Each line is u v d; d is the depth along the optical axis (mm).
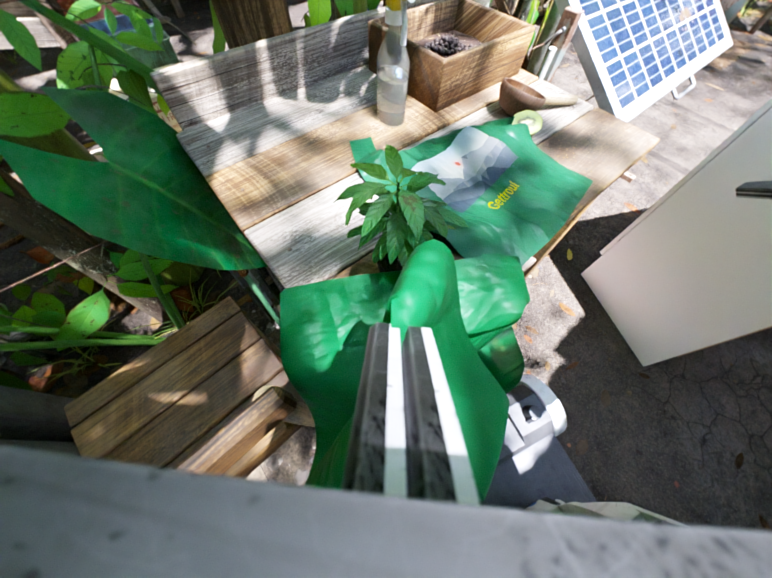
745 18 3147
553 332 1202
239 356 690
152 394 641
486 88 690
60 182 415
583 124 627
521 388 905
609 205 1593
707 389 1097
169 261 927
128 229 464
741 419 1044
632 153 579
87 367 1075
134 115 527
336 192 499
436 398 58
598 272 1258
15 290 904
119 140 502
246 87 599
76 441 589
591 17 773
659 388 1095
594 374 1117
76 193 426
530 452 830
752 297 783
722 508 905
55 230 721
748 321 800
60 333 763
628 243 1101
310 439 976
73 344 709
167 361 686
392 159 274
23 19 1175
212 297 1240
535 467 811
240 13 685
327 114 618
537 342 1178
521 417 839
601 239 1466
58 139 726
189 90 540
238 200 483
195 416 621
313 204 483
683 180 889
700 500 916
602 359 1148
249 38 729
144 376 663
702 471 957
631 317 1147
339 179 519
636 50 853
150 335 1149
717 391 1094
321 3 769
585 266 1377
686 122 2052
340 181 513
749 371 1136
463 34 768
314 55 642
